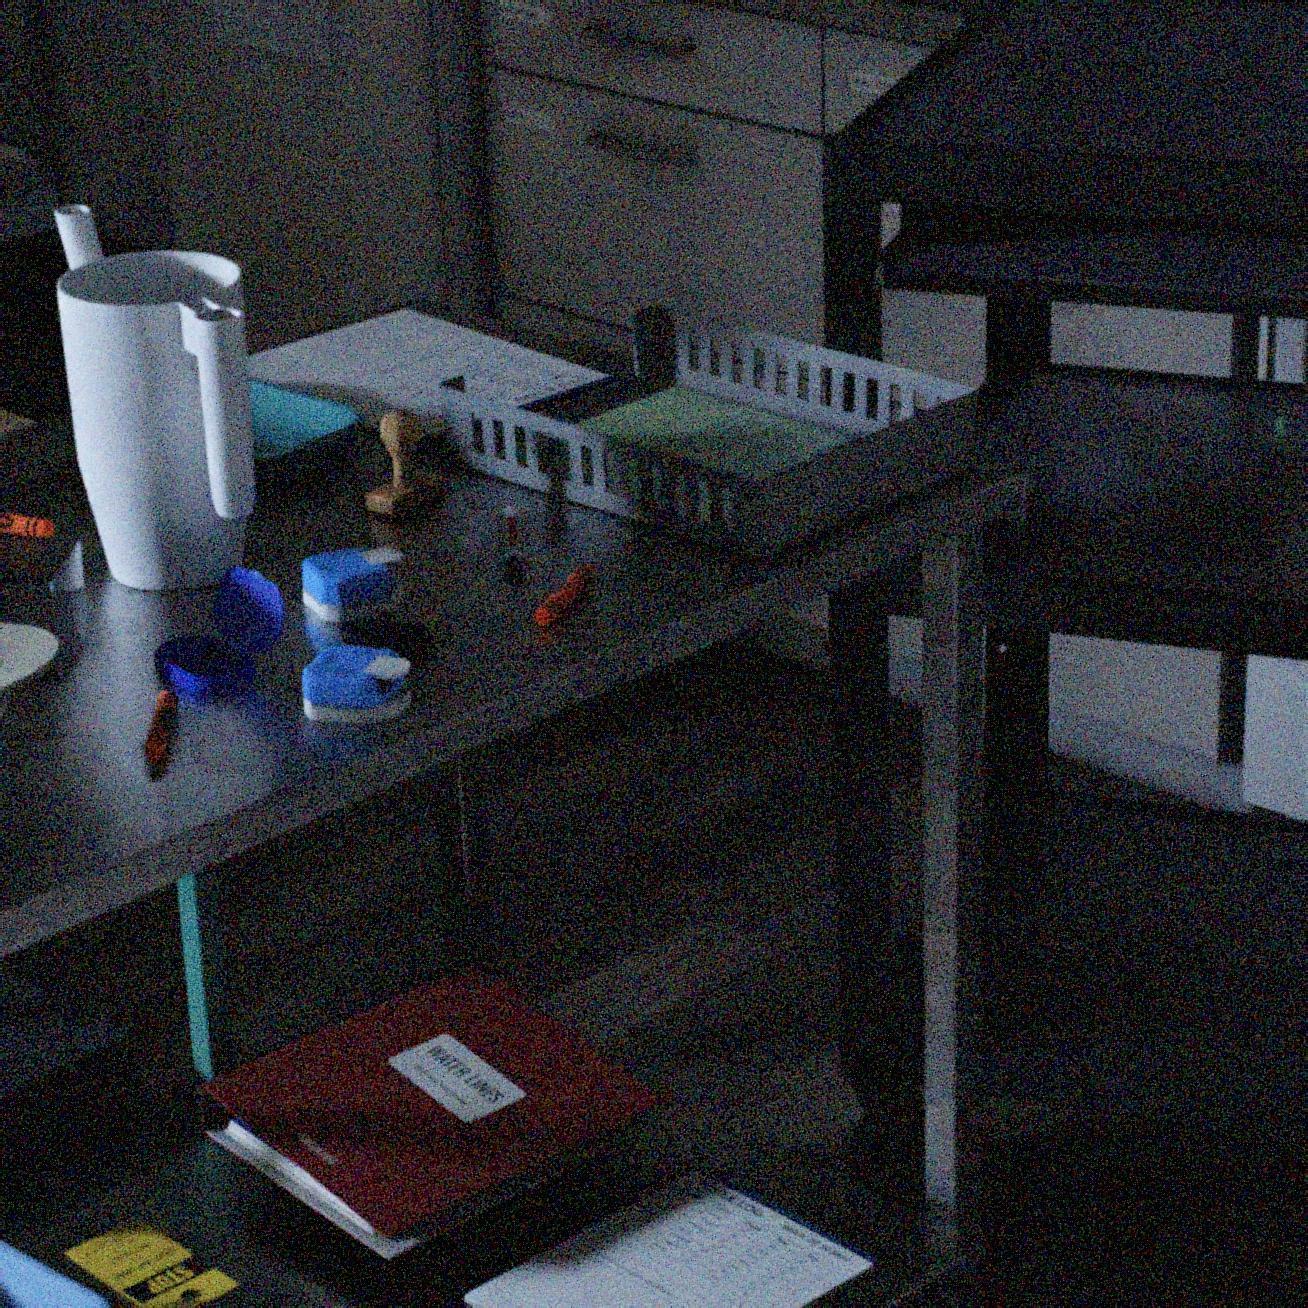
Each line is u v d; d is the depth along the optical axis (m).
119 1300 3.068
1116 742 4.381
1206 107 3.161
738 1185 3.181
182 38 4.993
